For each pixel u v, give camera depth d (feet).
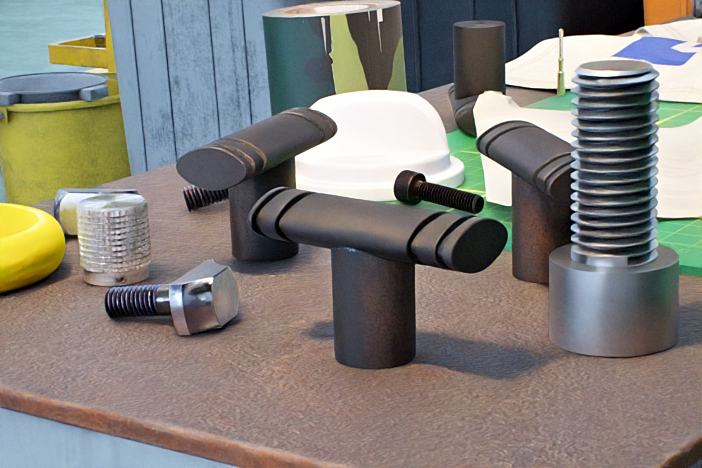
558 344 1.389
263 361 1.381
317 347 1.409
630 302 1.351
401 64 2.056
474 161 2.003
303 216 1.359
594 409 1.256
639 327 1.357
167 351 1.412
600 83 1.329
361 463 1.173
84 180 11.128
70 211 1.754
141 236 1.595
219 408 1.282
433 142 1.891
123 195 1.623
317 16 1.992
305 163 1.872
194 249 1.708
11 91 10.931
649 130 1.347
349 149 1.886
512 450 1.187
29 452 1.392
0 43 19.521
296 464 1.189
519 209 1.555
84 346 1.431
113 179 11.253
